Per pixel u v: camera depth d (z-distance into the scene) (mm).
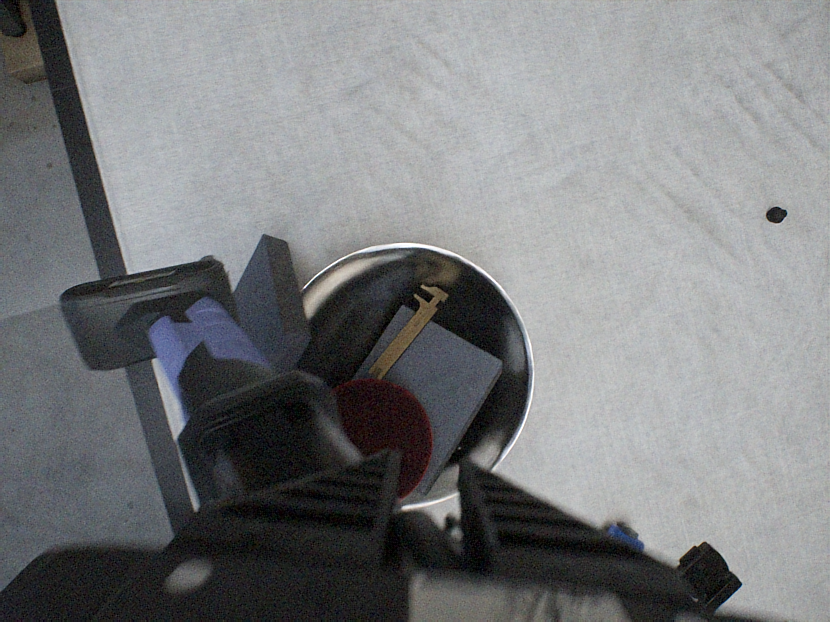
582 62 668
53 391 1316
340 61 641
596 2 671
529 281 660
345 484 151
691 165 680
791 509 689
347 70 641
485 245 655
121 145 617
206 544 105
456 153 653
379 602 87
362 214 642
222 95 628
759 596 684
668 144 678
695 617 93
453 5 654
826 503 694
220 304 330
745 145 687
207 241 625
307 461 195
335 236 638
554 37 665
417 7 650
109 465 1327
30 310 1313
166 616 78
